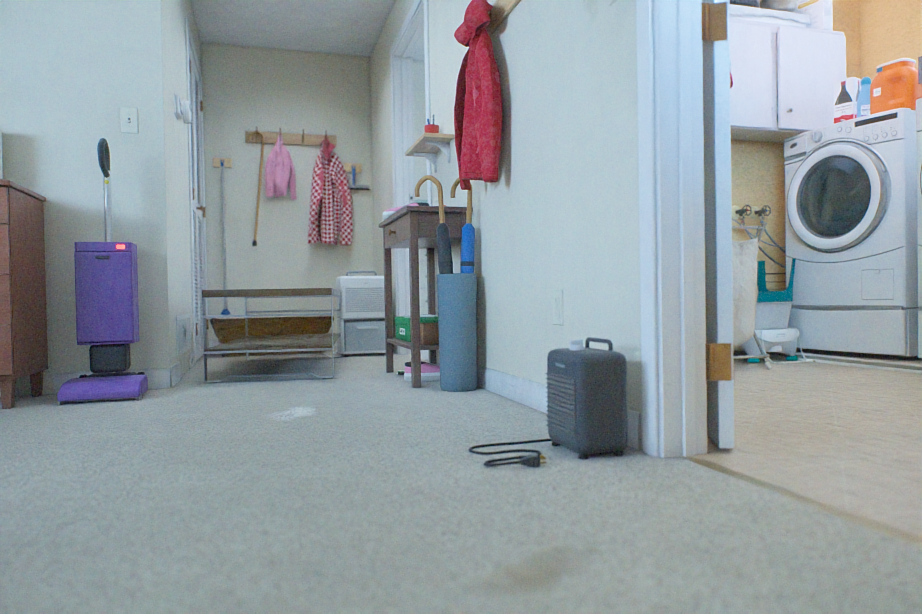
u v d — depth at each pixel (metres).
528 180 2.289
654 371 1.558
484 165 2.418
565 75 1.997
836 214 3.880
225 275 5.043
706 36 1.570
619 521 1.125
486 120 2.395
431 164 3.571
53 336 2.868
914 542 1.004
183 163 3.727
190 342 3.800
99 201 2.914
